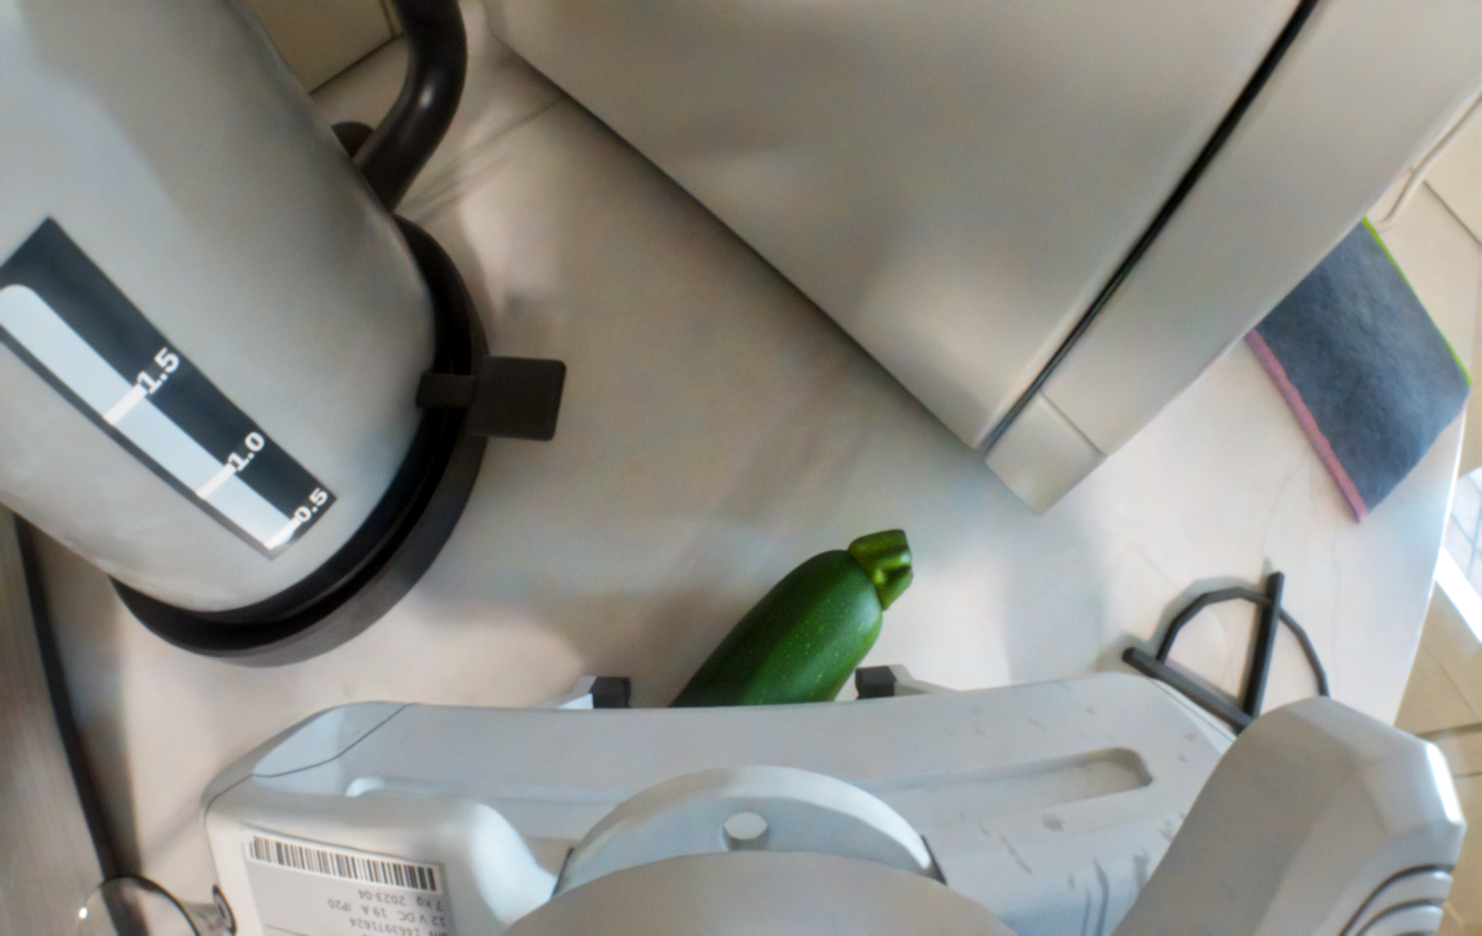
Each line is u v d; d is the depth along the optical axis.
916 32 0.141
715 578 0.227
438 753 0.120
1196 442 0.255
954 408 0.224
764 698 0.176
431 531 0.212
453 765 0.115
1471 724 0.592
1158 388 0.149
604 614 0.221
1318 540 0.240
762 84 0.194
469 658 0.213
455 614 0.218
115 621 0.206
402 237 0.211
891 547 0.206
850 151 0.185
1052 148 0.134
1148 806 0.087
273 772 0.096
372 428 0.183
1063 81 0.121
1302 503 0.247
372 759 0.115
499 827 0.081
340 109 0.311
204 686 0.201
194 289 0.114
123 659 0.200
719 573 0.228
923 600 0.227
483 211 0.283
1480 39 0.055
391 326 0.186
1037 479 0.210
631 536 0.231
